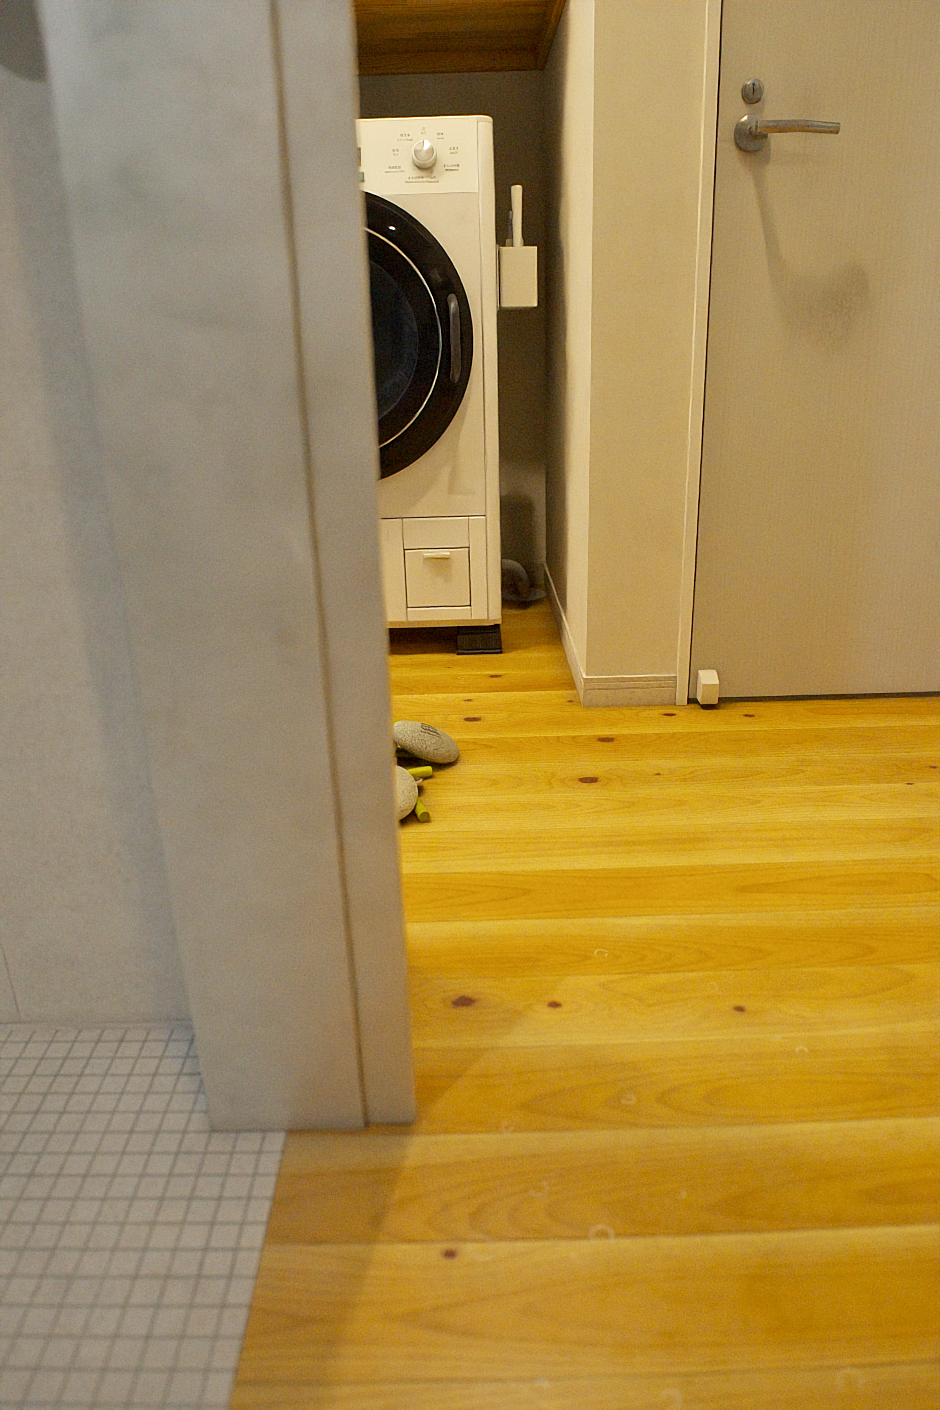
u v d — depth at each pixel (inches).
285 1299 27.02
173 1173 31.34
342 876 29.56
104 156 22.25
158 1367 25.16
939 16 53.86
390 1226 29.28
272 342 23.80
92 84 21.69
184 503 25.23
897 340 60.42
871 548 65.29
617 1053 36.17
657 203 57.79
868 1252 27.80
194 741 27.69
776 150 56.50
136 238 22.91
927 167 56.79
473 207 68.57
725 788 56.66
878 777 57.38
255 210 22.71
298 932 30.05
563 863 49.27
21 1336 25.98
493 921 44.60
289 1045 31.66
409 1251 28.43
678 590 66.57
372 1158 31.80
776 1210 29.35
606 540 65.30
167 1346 25.72
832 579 66.07
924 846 49.66
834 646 67.83
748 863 48.71
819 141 56.32
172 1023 38.12
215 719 27.45
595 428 62.63
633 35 54.52
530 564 102.49
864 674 68.60
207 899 29.61
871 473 63.46
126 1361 25.31
